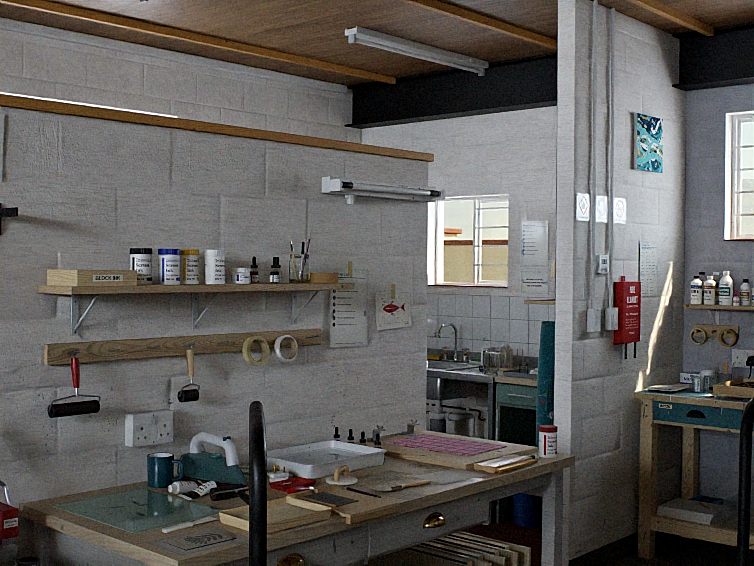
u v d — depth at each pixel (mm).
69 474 2866
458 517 3065
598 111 4912
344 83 7165
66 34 5526
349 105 7329
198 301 3196
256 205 3383
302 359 3559
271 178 3435
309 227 3578
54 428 2831
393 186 3797
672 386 5274
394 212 3925
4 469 2716
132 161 3007
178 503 2770
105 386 2954
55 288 2705
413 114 6944
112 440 2975
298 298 3541
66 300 2850
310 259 3583
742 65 5342
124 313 3000
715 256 5572
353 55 6200
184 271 3035
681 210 5642
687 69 5559
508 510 5982
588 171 4849
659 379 5473
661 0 4826
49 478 2818
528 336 6427
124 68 5873
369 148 3784
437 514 2975
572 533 4805
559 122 4814
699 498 5506
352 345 3741
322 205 3624
